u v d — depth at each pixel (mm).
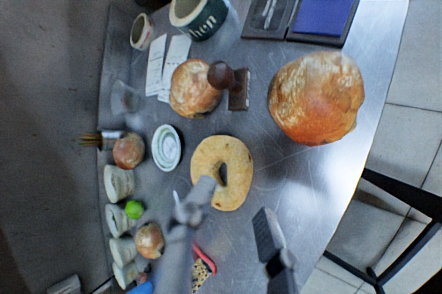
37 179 282
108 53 333
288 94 121
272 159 190
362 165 134
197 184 81
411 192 194
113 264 495
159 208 351
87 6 268
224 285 255
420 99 545
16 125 232
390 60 111
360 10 118
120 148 284
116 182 351
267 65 182
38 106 256
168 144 294
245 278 227
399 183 229
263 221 87
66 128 313
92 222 424
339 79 101
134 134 327
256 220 94
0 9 170
